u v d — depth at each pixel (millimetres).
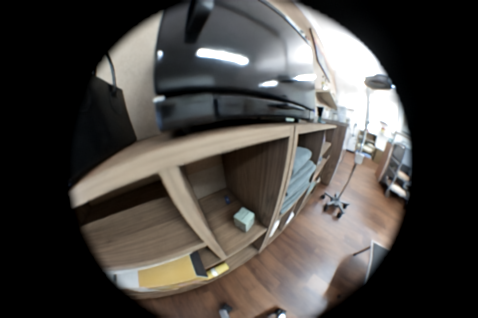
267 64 110
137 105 202
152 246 113
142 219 164
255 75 109
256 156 263
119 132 117
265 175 255
